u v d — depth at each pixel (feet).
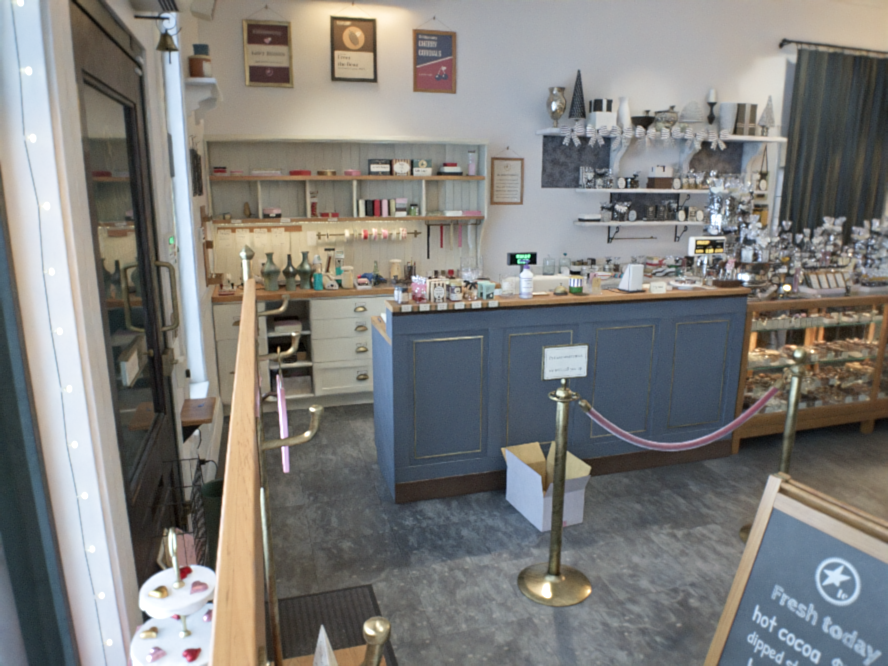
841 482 12.211
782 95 20.090
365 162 16.898
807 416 13.902
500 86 17.497
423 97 16.986
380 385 12.123
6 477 3.975
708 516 11.012
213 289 15.792
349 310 15.823
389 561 9.718
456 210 17.888
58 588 4.224
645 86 18.697
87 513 4.259
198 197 13.174
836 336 22.590
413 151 17.186
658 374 12.455
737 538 10.307
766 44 19.521
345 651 5.067
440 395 11.277
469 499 11.652
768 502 6.171
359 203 16.599
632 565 9.603
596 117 17.613
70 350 4.005
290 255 15.499
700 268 13.875
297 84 16.037
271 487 12.066
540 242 18.870
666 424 12.817
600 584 9.147
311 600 8.742
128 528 4.827
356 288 15.924
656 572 9.420
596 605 8.682
